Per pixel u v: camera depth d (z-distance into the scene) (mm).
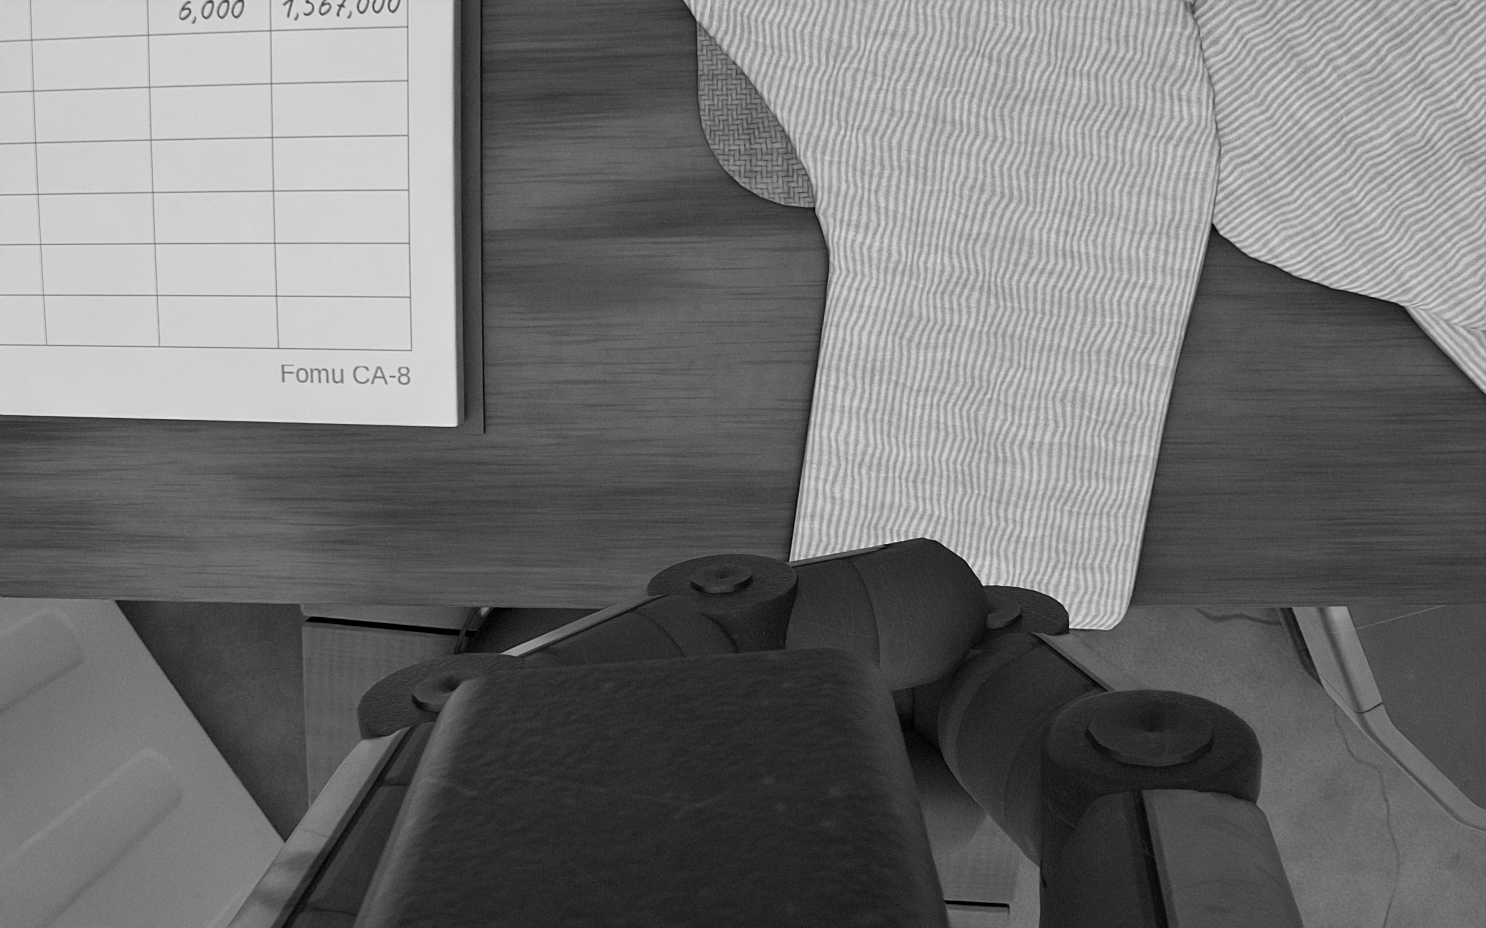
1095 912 86
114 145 358
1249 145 338
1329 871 1181
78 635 1146
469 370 371
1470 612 882
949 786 128
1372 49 330
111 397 372
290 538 385
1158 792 95
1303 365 355
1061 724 107
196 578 390
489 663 107
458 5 349
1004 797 112
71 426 384
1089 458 360
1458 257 339
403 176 354
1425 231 338
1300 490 361
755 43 345
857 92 346
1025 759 110
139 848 1070
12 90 357
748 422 369
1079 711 109
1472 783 905
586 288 366
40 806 996
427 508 380
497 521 380
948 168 348
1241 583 367
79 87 356
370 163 354
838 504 368
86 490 388
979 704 119
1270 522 364
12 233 365
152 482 385
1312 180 338
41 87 356
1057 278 352
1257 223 344
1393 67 331
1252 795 100
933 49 342
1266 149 338
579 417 372
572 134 358
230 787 1222
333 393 366
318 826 85
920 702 131
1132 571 364
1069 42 339
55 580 394
